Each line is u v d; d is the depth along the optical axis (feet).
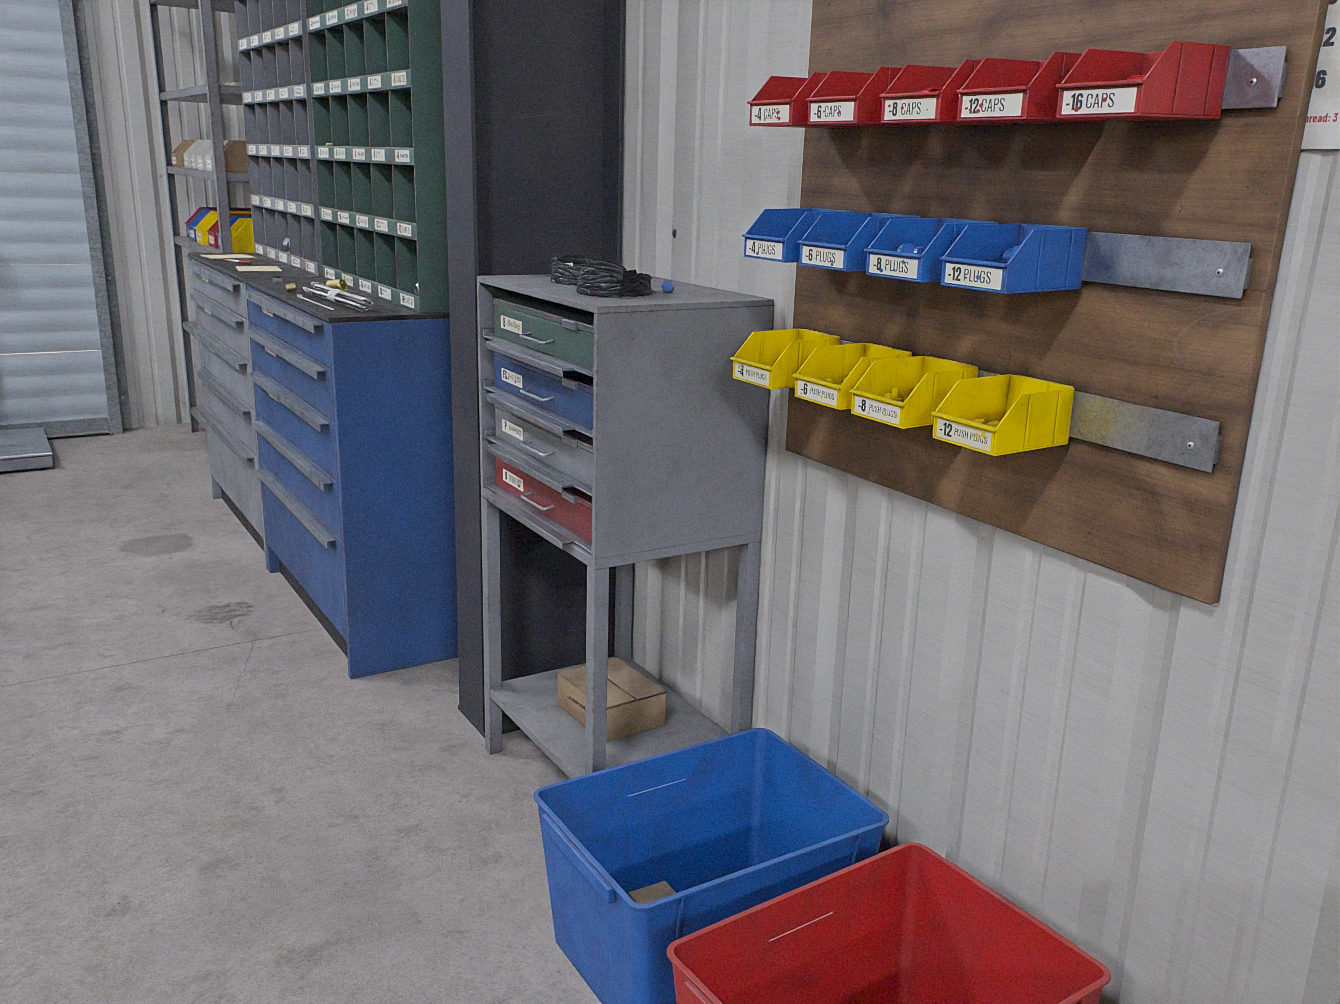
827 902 5.550
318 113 10.997
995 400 5.118
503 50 7.647
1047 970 5.227
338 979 6.097
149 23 16.633
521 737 8.667
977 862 5.863
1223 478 4.361
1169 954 4.934
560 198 8.125
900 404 5.098
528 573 8.769
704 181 7.222
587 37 7.931
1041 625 5.303
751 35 6.648
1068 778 5.281
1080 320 4.826
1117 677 4.993
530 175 7.965
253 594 11.305
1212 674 4.585
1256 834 4.518
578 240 8.281
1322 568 4.171
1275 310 4.188
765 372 5.973
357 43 9.959
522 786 7.993
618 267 7.334
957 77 4.723
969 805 5.860
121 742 8.443
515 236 8.020
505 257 8.020
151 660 9.794
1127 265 4.561
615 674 7.971
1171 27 4.328
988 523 5.409
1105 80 4.309
